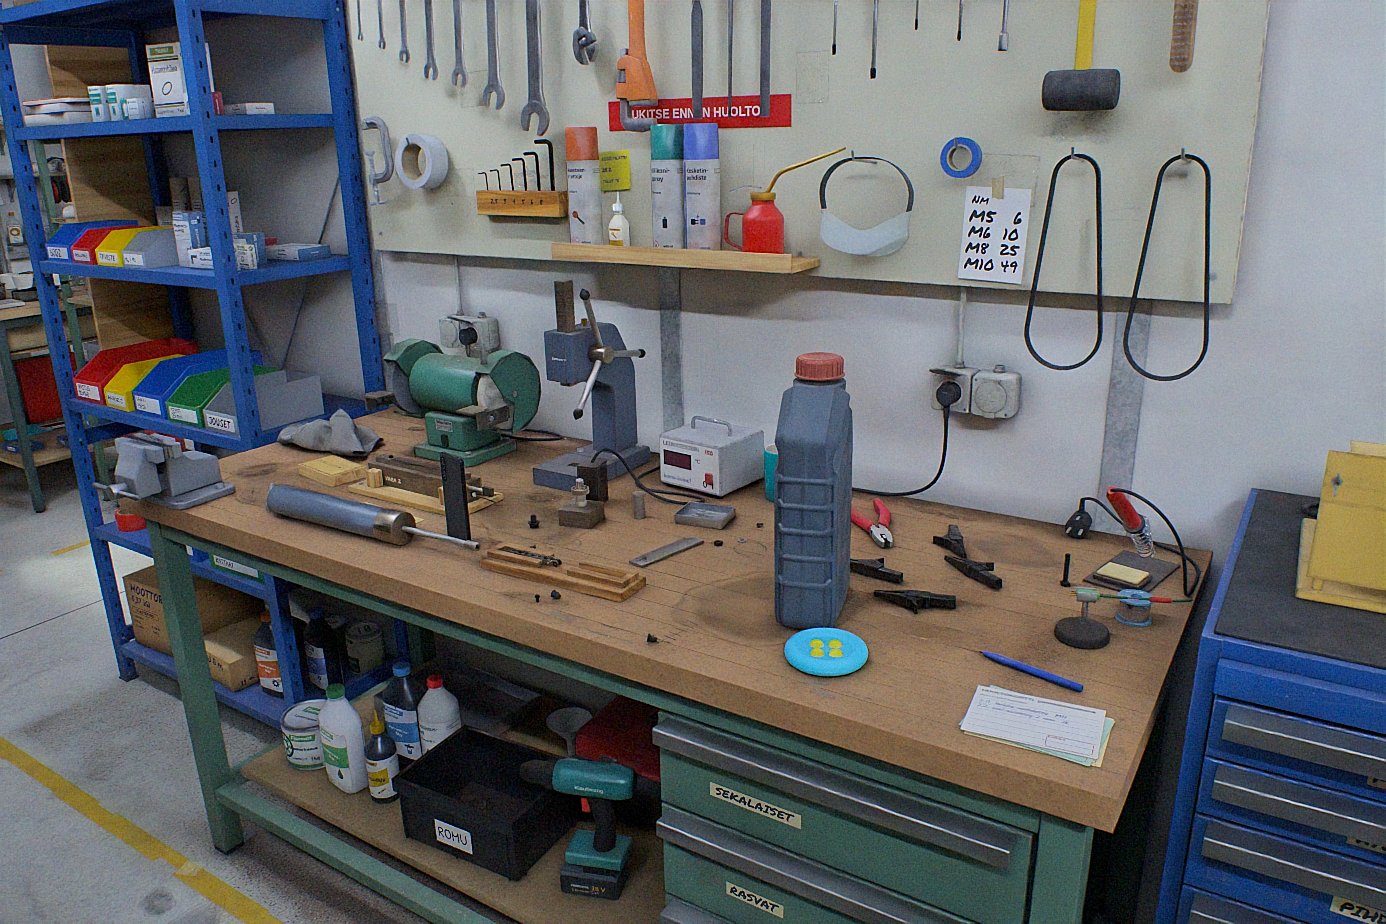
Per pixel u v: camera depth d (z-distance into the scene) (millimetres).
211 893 2157
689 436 1921
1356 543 1129
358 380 2688
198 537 1953
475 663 2740
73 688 2993
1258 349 1511
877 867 1258
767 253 1742
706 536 1724
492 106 2128
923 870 1221
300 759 2242
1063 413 1699
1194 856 1163
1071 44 1495
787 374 1970
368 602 1698
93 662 3145
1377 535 1115
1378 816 1024
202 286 2255
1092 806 1041
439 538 1664
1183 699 1716
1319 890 1061
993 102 1579
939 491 1862
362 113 2344
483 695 2536
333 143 2495
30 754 2665
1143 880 1845
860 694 1232
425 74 2152
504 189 2171
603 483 1875
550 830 1975
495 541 1723
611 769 1794
